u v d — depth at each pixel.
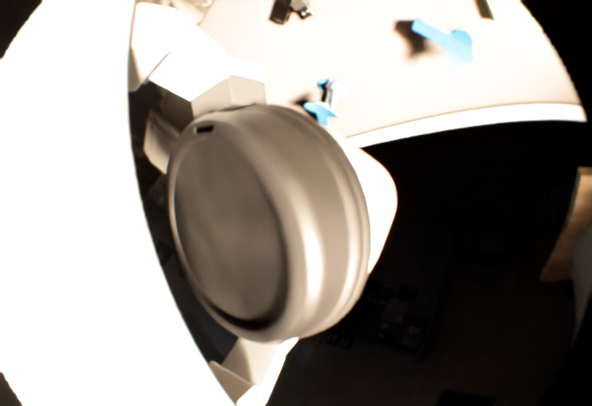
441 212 1.671
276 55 0.217
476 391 0.858
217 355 3.164
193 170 0.051
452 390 1.057
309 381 2.152
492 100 0.119
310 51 0.195
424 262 1.696
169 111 0.428
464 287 1.619
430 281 1.547
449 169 1.272
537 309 0.787
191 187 0.054
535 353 0.550
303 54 0.202
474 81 0.120
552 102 0.054
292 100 0.273
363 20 0.136
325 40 0.175
